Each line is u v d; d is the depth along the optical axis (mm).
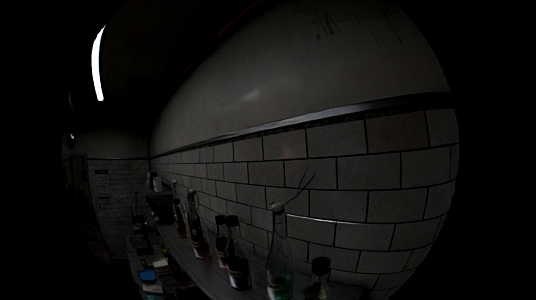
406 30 178
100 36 334
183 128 1046
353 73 320
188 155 973
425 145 206
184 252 541
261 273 430
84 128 1443
